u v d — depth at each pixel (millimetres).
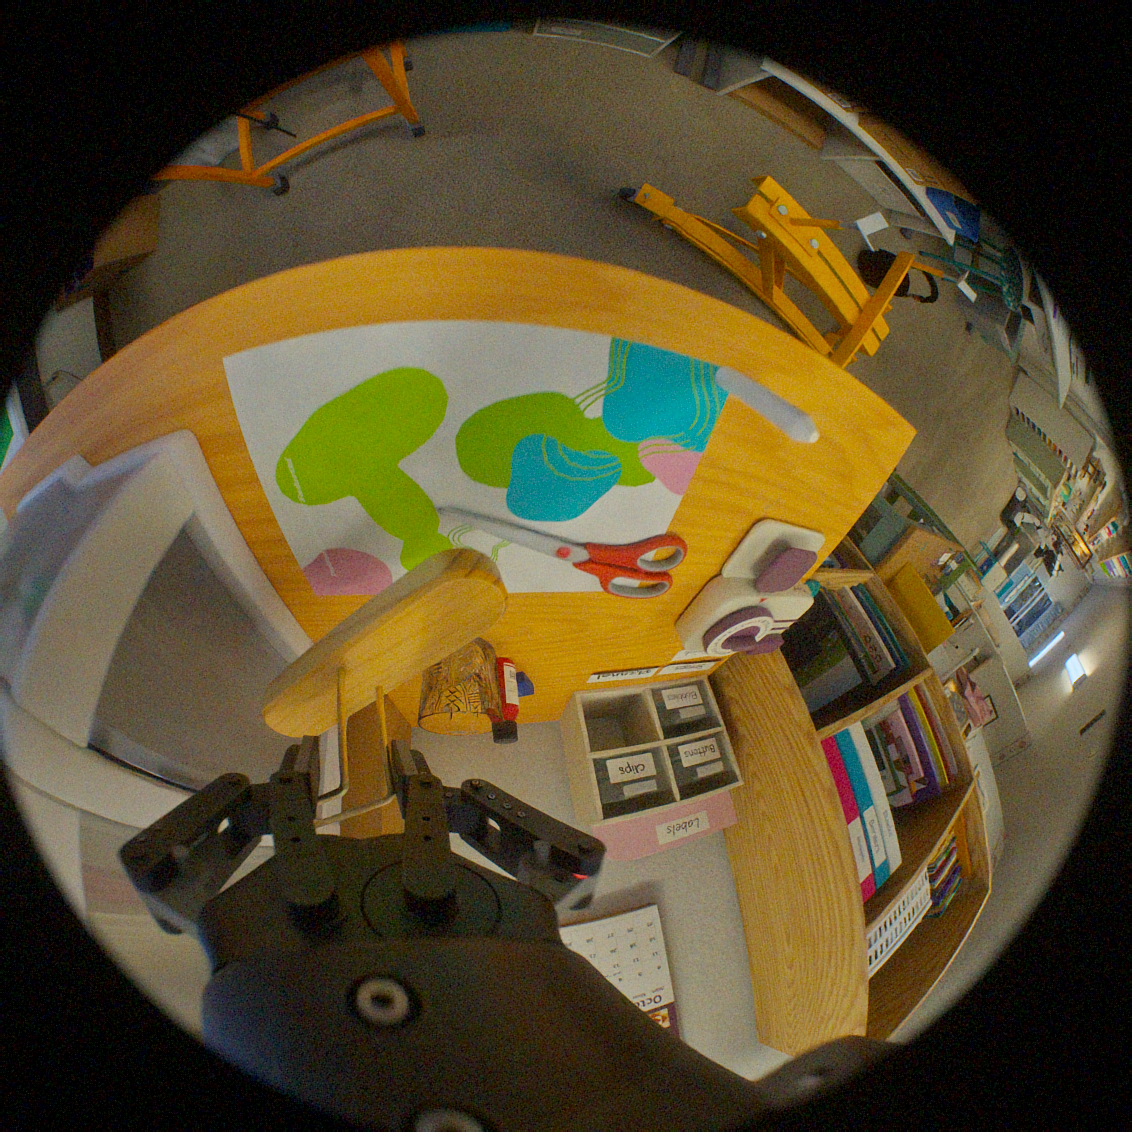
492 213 490
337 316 104
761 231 293
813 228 244
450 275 104
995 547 2739
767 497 239
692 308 126
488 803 98
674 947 353
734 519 256
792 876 311
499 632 340
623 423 180
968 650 1468
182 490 115
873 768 342
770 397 123
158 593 119
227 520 164
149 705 101
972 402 803
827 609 619
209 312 70
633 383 160
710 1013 232
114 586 68
